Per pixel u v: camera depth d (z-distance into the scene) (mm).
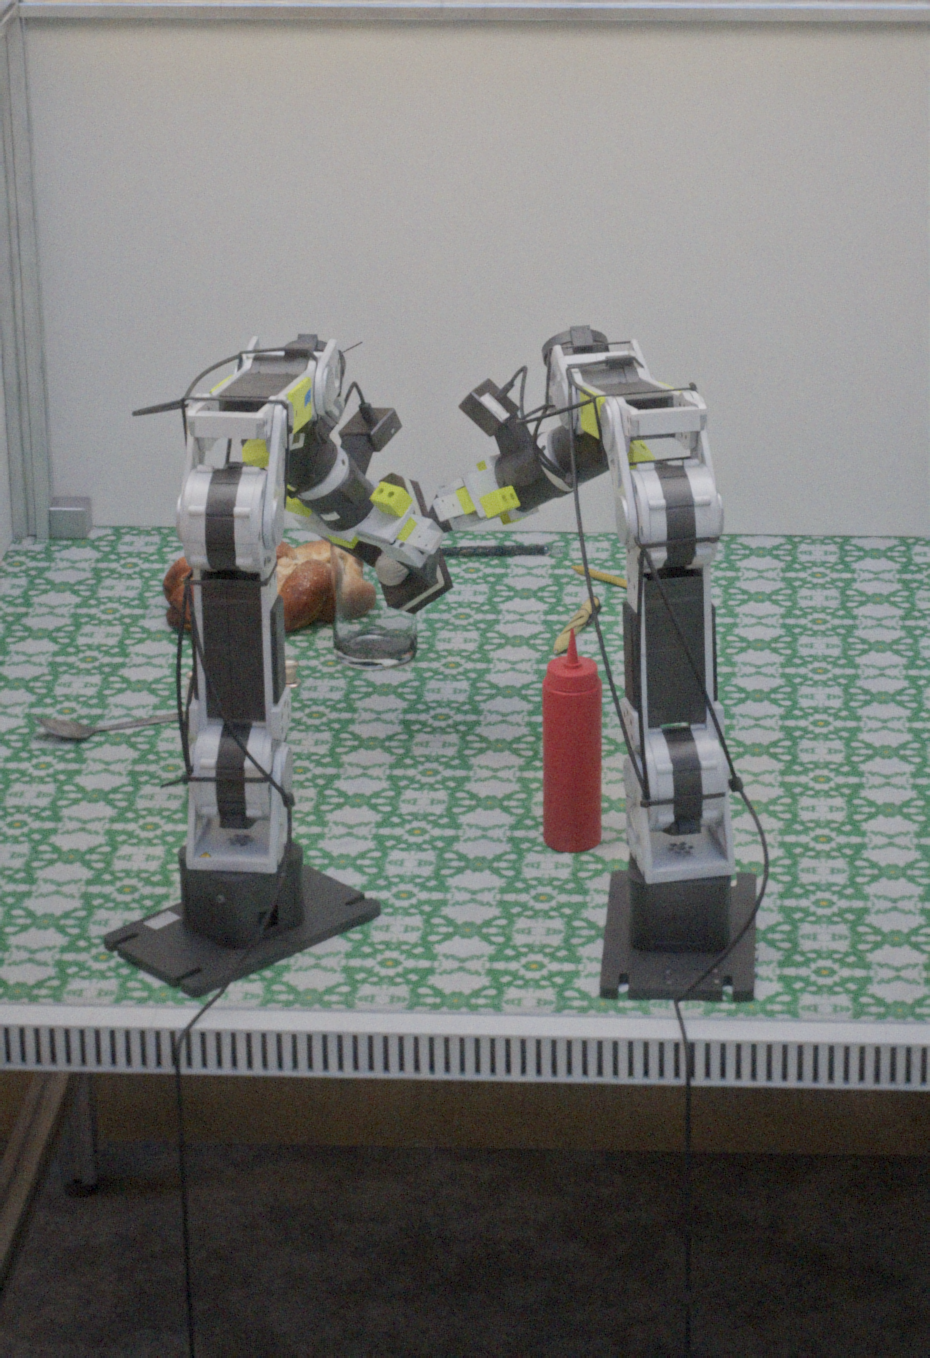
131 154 3933
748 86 3867
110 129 3926
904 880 3271
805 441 3990
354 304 3972
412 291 3963
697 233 3922
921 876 3277
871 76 3855
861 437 3985
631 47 3861
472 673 3696
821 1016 3048
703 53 3859
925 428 3977
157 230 3959
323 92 3898
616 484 3101
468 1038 3037
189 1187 4312
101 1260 4172
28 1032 3061
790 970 3121
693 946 3128
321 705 3628
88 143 3932
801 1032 3030
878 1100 4340
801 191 3900
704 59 3861
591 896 3249
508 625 3806
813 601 3856
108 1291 4114
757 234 3919
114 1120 4403
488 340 3976
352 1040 3048
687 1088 2994
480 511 3361
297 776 3481
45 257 3977
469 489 3365
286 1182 4319
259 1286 4120
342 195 3933
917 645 3748
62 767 3504
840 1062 3023
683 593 3097
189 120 3917
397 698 3642
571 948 3161
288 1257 4173
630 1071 3041
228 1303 4089
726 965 3109
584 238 3932
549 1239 4201
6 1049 3071
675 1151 4373
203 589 3105
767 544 4003
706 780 3101
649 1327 4038
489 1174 4331
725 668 3700
